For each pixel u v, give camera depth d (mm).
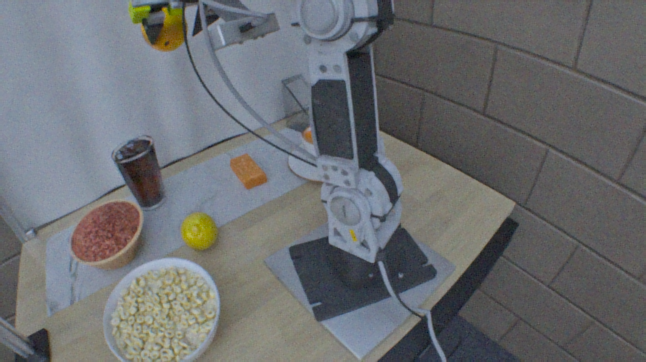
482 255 445
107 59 460
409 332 352
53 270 401
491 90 691
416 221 511
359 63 265
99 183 566
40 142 430
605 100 458
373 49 945
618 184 490
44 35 358
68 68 420
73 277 396
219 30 279
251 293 403
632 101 408
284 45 730
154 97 579
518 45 576
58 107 433
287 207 546
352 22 221
